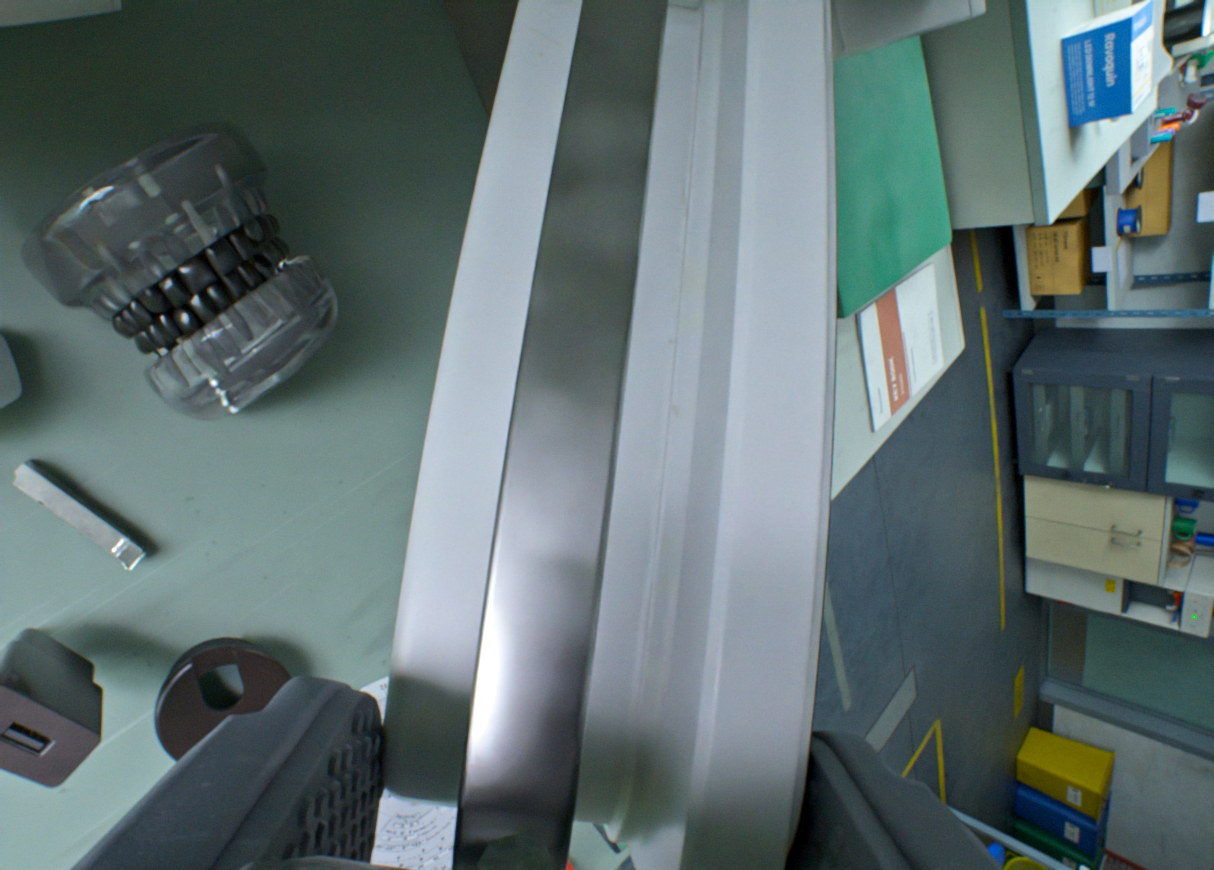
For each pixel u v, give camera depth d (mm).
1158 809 4138
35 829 228
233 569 269
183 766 54
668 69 111
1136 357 2603
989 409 2898
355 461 299
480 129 316
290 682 75
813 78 86
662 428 97
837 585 2152
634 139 71
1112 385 2584
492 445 94
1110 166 1273
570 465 63
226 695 271
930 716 2954
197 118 237
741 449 74
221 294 199
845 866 61
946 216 743
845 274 608
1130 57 687
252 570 274
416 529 91
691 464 92
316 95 265
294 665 290
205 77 236
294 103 259
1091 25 723
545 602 60
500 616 59
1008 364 3014
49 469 220
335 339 286
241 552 270
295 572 287
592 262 67
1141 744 3975
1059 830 4349
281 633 285
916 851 56
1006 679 3765
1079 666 4237
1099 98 730
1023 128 717
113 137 220
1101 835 4257
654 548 93
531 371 64
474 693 58
